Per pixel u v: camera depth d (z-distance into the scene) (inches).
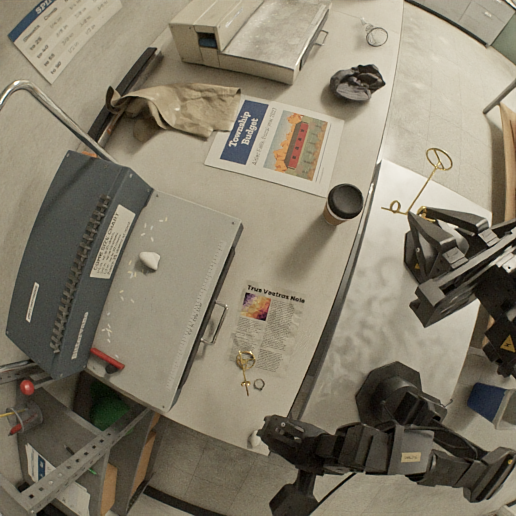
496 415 37.20
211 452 49.79
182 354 17.12
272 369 19.35
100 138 21.35
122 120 22.86
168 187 21.62
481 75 66.01
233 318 19.98
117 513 29.92
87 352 16.41
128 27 19.91
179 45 20.98
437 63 65.81
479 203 57.94
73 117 20.19
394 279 26.60
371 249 27.11
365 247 27.14
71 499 17.64
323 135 22.15
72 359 14.63
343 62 23.71
